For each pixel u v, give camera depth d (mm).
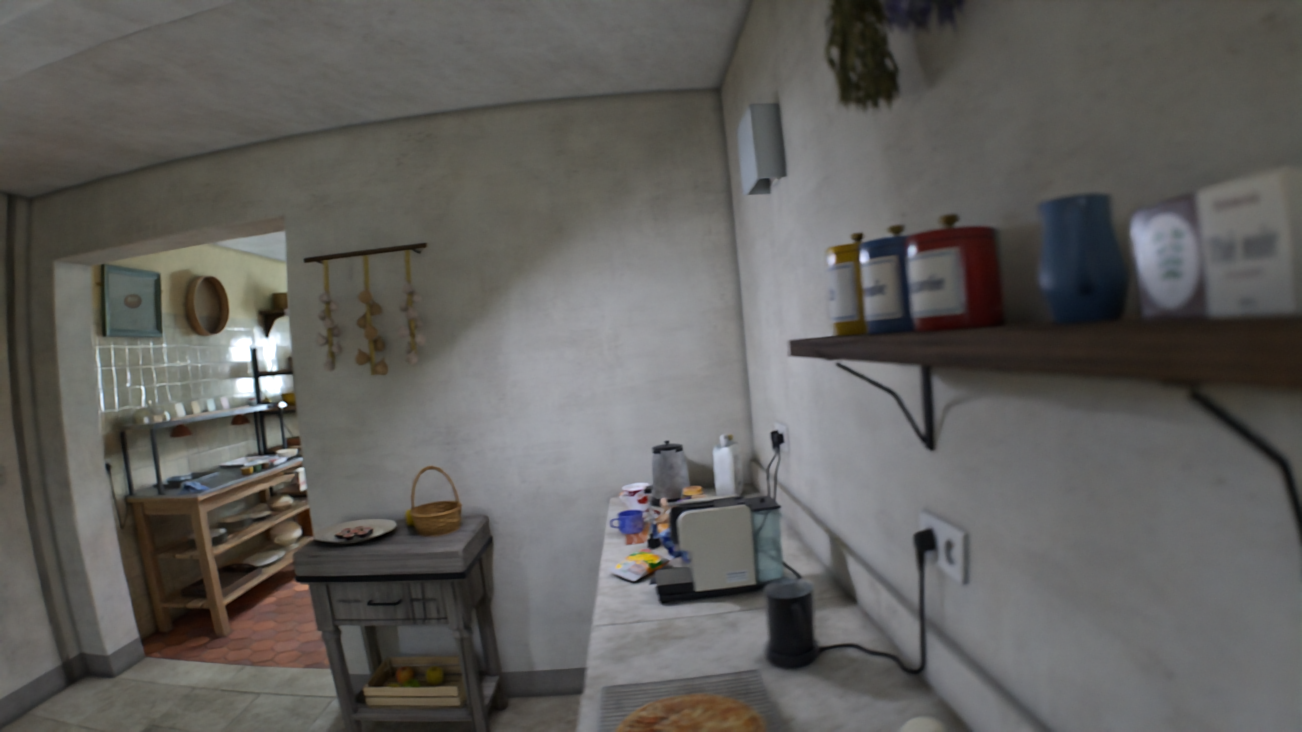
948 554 933
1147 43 443
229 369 4353
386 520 2415
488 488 2588
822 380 1588
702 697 949
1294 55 301
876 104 920
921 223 956
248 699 2432
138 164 2387
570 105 2604
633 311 2629
